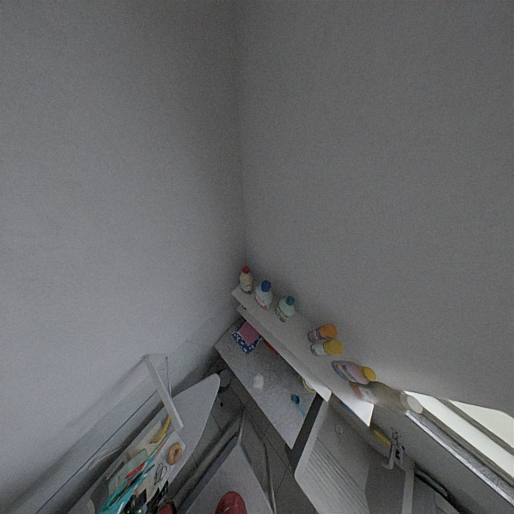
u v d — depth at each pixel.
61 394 0.409
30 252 0.224
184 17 0.211
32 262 0.232
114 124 0.217
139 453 0.890
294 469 0.901
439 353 0.354
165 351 0.730
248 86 0.295
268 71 0.258
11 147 0.170
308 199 0.352
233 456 0.900
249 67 0.275
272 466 1.389
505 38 0.128
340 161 0.264
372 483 0.991
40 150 0.184
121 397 0.657
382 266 0.324
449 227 0.219
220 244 0.581
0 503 0.462
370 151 0.229
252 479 0.846
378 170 0.236
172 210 0.356
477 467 0.523
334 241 0.371
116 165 0.242
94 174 0.229
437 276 0.265
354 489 0.970
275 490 1.304
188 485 1.238
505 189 0.170
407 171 0.215
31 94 0.162
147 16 0.189
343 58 0.194
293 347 0.682
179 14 0.206
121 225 0.294
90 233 0.265
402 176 0.221
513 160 0.157
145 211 0.313
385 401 0.444
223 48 0.262
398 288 0.329
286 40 0.221
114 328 0.420
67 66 0.168
